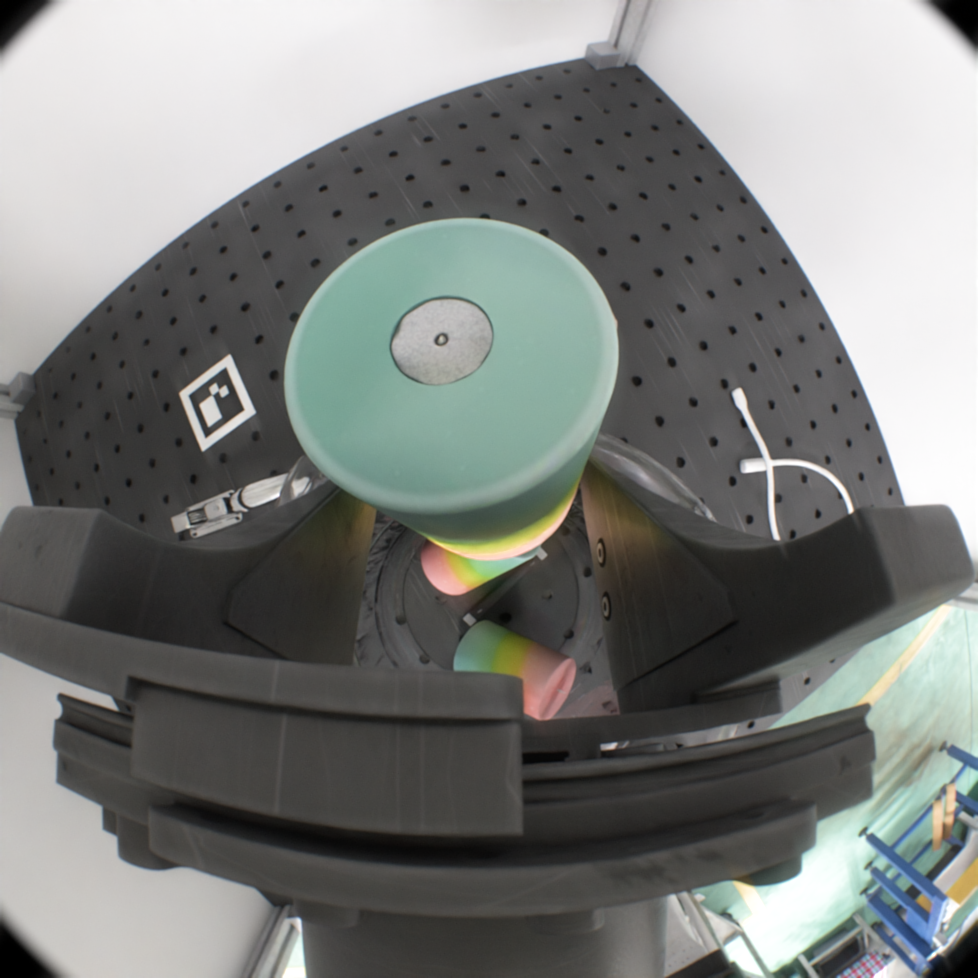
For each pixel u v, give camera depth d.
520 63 0.499
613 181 0.517
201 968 0.281
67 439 0.498
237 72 0.313
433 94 0.506
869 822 1.233
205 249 0.505
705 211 0.519
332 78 0.397
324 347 0.092
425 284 0.093
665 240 0.518
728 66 0.383
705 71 0.422
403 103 0.500
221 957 0.325
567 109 0.517
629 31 0.435
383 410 0.087
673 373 0.516
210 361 0.505
